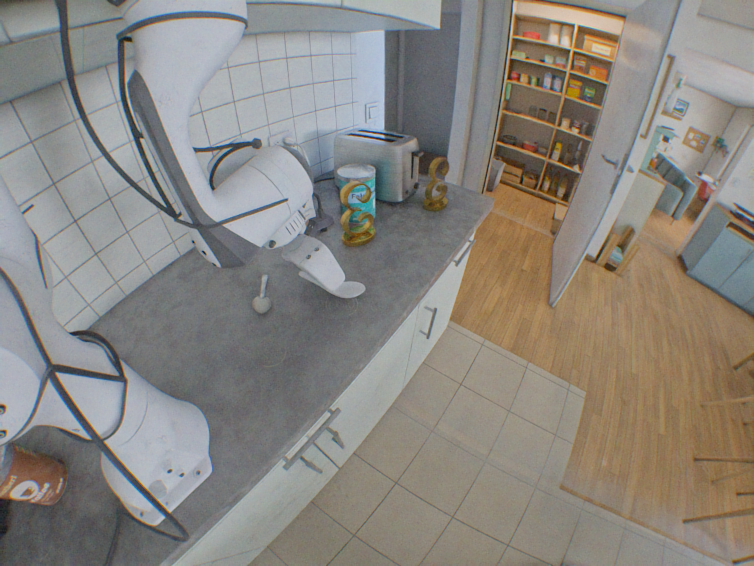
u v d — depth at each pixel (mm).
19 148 227
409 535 828
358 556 765
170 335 485
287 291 575
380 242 692
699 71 1807
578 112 2195
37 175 276
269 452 343
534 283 1846
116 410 195
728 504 517
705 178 3033
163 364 435
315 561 741
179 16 115
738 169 1196
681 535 524
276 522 639
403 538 820
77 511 205
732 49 761
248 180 284
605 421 1071
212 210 253
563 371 1331
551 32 1664
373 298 559
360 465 1061
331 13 406
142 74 135
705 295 1668
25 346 87
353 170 688
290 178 307
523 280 1870
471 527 828
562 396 1223
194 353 459
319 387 423
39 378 92
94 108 320
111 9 130
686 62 1781
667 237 2450
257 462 330
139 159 464
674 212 2571
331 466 821
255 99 638
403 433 1167
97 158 376
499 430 1140
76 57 185
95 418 169
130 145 429
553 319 1604
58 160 303
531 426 1132
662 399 1070
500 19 1324
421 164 3422
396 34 2791
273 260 649
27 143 237
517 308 1684
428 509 907
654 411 1032
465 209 814
